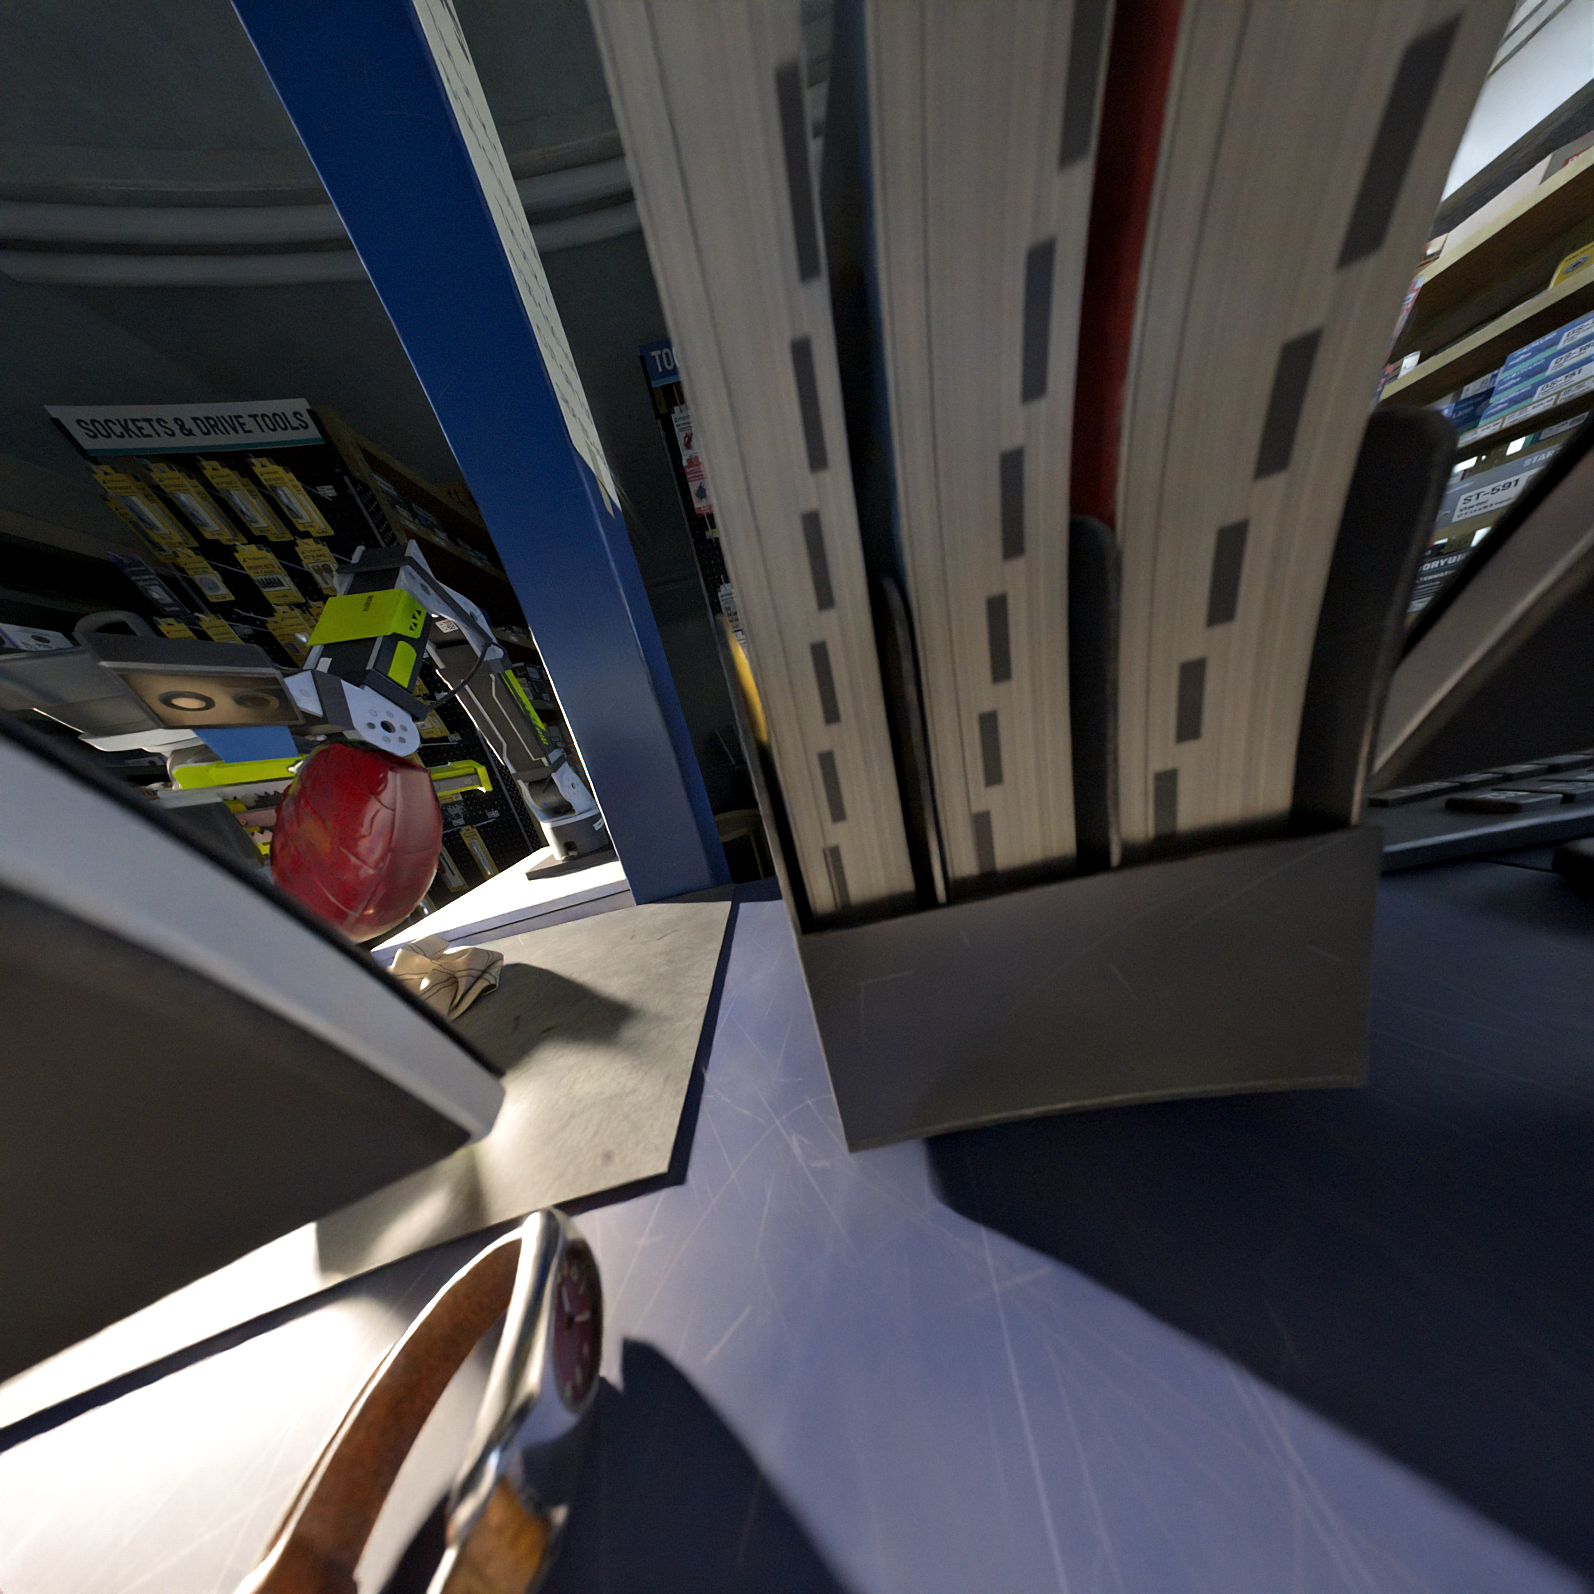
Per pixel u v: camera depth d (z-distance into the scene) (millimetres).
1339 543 107
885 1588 84
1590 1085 134
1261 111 88
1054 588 104
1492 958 172
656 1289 122
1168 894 115
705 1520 92
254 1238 77
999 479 97
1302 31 86
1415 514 98
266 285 1355
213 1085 61
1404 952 178
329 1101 68
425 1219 159
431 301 291
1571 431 2484
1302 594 107
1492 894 201
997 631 106
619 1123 171
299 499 1245
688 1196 140
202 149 1226
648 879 396
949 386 93
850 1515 89
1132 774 117
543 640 339
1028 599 104
